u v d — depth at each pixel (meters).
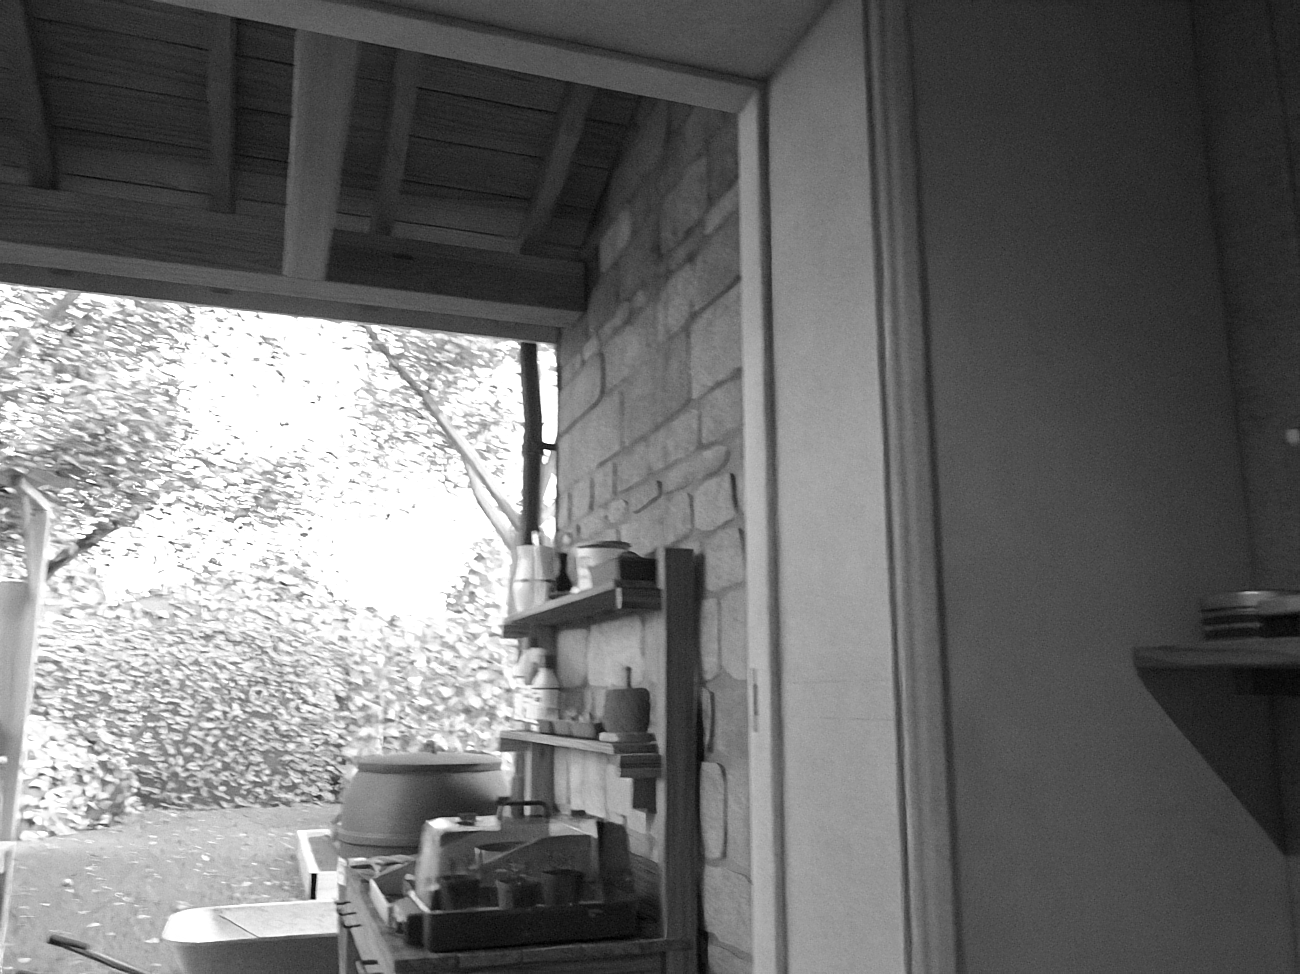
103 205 2.643
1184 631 1.069
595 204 3.032
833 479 1.073
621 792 2.196
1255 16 1.155
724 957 1.882
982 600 0.997
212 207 2.799
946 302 1.048
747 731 1.853
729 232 2.073
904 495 0.973
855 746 1.000
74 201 2.622
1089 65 1.173
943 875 0.908
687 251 2.301
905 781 0.928
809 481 1.121
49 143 2.593
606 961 1.913
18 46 2.334
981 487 1.021
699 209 2.251
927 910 0.903
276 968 3.278
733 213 2.092
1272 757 1.076
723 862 1.933
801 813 1.090
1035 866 0.963
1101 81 1.175
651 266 2.532
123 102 2.571
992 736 0.973
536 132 2.789
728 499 1.995
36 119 2.503
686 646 2.063
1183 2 1.243
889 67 1.058
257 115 2.646
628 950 1.914
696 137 2.298
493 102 2.693
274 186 2.845
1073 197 1.129
